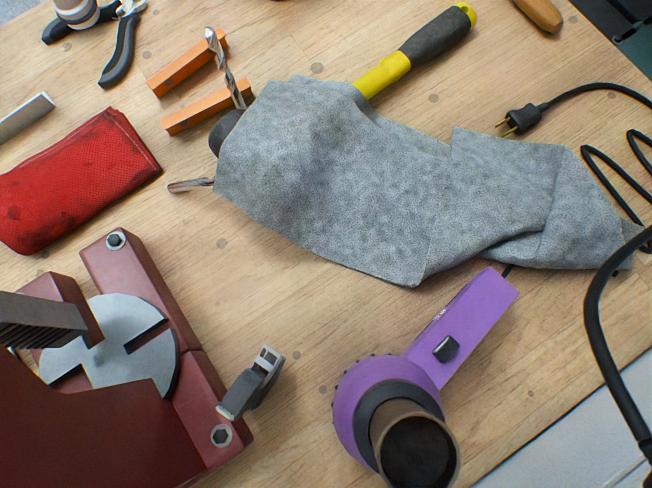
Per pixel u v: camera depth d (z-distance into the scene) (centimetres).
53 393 22.9
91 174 42.4
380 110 45.8
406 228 41.6
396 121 45.4
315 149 39.5
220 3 50.1
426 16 48.5
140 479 25.2
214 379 37.4
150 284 38.0
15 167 44.5
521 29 47.6
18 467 18.1
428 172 41.8
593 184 38.0
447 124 45.1
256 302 41.2
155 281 39.0
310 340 40.1
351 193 41.5
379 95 46.2
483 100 45.6
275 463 37.6
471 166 41.4
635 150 43.1
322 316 40.6
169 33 49.4
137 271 38.3
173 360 35.0
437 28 44.9
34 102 45.3
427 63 47.0
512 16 48.1
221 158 37.4
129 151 43.6
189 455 32.6
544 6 45.5
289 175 37.6
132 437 27.1
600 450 29.8
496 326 39.7
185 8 50.1
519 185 41.2
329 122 40.5
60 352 35.5
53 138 46.5
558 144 44.0
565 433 35.2
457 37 45.9
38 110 46.3
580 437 33.1
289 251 42.3
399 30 48.2
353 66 47.3
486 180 40.9
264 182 37.0
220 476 37.5
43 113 47.0
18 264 43.1
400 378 26.2
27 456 18.8
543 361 38.8
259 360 32.8
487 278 36.8
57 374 35.1
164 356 35.1
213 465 34.1
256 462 37.6
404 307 40.5
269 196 37.3
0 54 49.6
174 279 42.1
